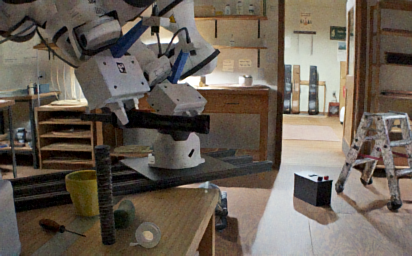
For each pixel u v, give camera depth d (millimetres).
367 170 4032
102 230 847
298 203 3576
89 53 726
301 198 3658
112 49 744
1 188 705
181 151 1316
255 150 4753
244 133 4877
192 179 1289
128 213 908
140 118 757
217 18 4419
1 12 1067
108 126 4855
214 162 1402
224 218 2830
